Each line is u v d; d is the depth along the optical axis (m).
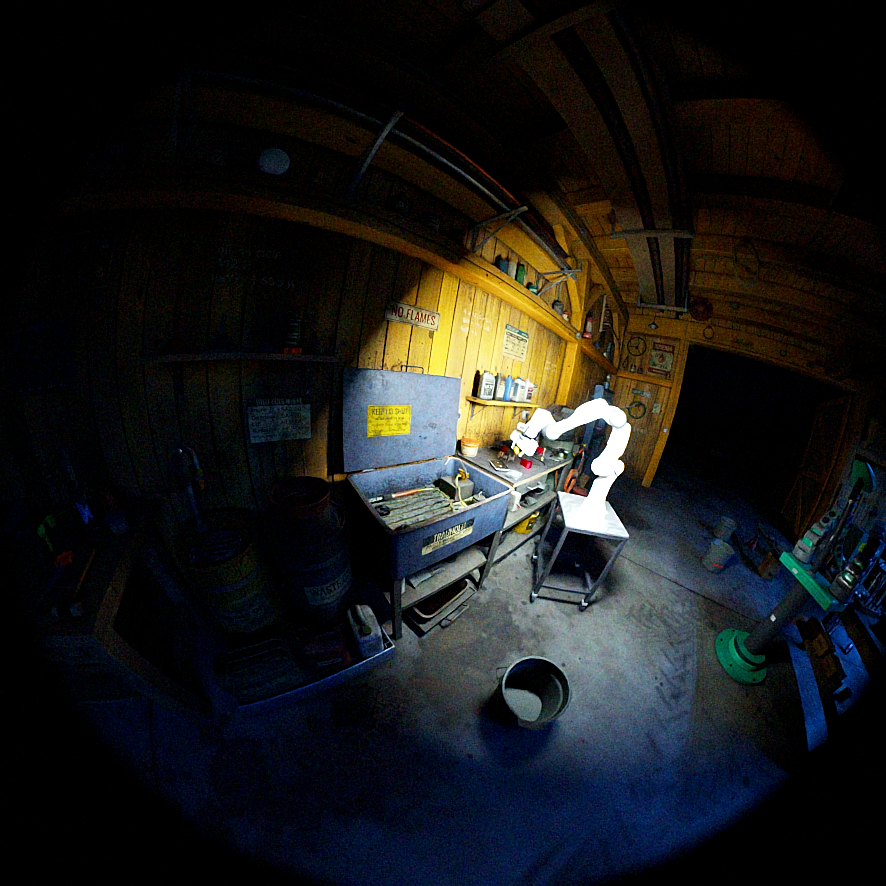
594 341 3.144
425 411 1.372
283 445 0.946
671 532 2.337
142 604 0.336
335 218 0.641
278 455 0.940
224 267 0.513
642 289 2.176
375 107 0.316
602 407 1.154
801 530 1.540
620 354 4.055
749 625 0.784
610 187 0.903
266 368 0.794
